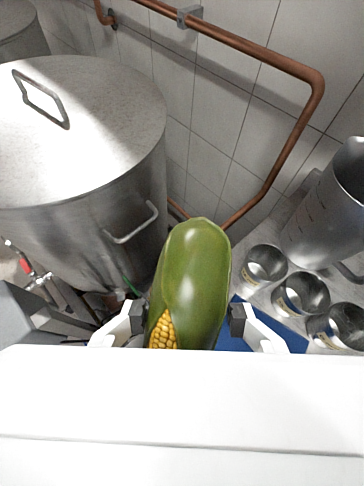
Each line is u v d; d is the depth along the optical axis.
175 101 0.751
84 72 0.525
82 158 0.386
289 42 0.423
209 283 0.145
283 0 0.394
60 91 0.475
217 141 0.716
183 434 0.078
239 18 0.462
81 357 0.105
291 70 0.397
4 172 0.365
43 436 0.078
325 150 0.489
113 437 0.077
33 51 0.710
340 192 0.290
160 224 0.684
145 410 0.085
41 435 0.078
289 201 0.532
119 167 0.384
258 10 0.430
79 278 0.662
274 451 0.075
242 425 0.080
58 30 1.061
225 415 0.083
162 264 0.157
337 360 0.103
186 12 0.482
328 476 0.070
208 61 0.573
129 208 0.472
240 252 0.461
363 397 0.088
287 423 0.081
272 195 0.678
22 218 0.378
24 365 0.102
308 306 0.388
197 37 0.556
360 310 0.341
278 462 0.073
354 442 0.076
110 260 0.594
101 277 0.670
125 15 0.690
